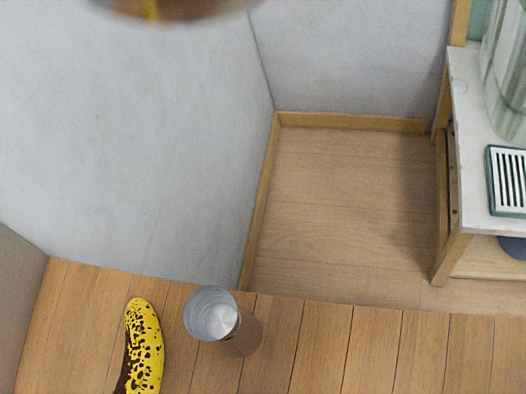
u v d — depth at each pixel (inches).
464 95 34.28
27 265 16.02
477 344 12.17
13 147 15.40
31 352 15.47
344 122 55.63
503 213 27.88
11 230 15.07
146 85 25.37
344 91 50.80
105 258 22.73
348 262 48.46
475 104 33.60
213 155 37.32
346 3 38.61
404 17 38.27
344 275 47.85
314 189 53.82
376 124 54.42
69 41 17.85
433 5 35.80
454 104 34.19
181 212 32.00
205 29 32.91
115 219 23.51
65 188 19.03
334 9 39.69
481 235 41.94
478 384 11.54
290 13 41.44
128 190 24.64
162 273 29.61
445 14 36.31
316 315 13.98
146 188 26.69
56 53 17.13
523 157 30.08
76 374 14.66
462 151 31.84
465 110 33.54
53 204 18.25
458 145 32.26
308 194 53.68
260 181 52.34
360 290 46.61
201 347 14.29
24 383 14.85
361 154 54.69
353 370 12.83
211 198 37.69
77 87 19.03
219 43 36.13
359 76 47.80
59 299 16.38
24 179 16.24
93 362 14.78
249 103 46.07
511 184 28.83
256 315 14.43
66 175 19.03
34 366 15.14
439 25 37.80
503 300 41.77
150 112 26.24
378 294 45.91
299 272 49.23
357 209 51.27
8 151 15.14
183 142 31.33
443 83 42.56
